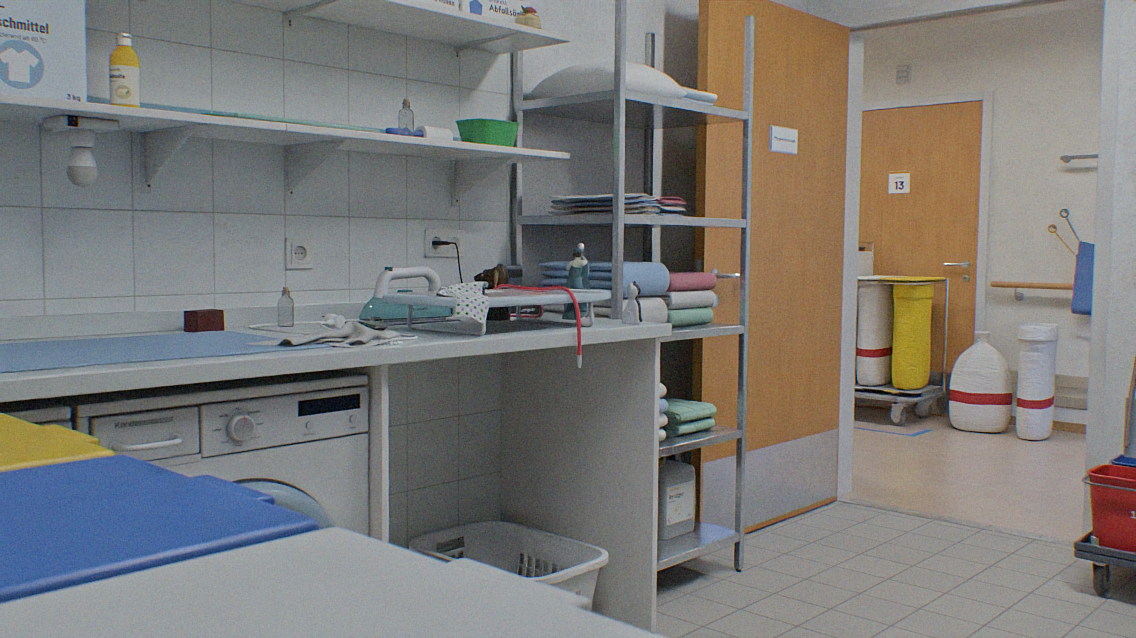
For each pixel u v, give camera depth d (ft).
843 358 14.974
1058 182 20.563
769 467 13.361
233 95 8.287
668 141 12.583
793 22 13.237
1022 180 21.039
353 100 9.138
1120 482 10.640
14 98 6.177
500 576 1.802
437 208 9.913
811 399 14.087
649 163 12.186
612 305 9.767
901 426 21.056
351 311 9.180
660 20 12.345
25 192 7.170
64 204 7.366
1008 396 20.191
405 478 9.794
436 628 1.504
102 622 1.516
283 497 6.464
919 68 22.429
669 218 10.254
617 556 9.654
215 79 8.166
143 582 1.696
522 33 9.361
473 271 10.298
